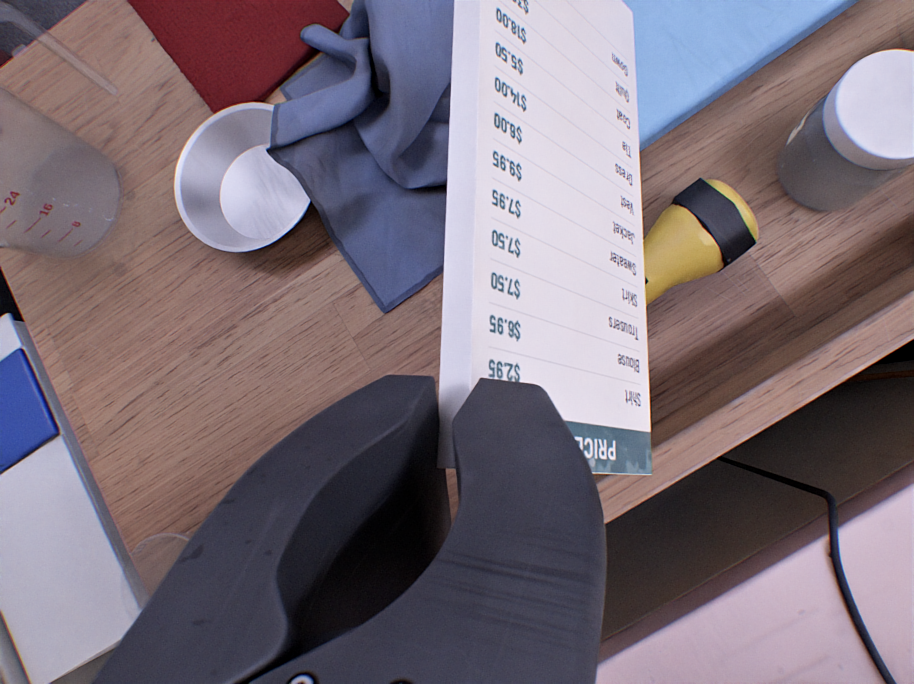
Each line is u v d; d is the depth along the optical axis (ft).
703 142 1.291
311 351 1.394
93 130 1.568
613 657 1.337
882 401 1.932
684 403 1.240
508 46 0.610
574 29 0.716
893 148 0.958
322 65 1.462
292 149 1.328
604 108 0.743
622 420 0.671
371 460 0.387
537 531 0.303
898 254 1.199
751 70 1.243
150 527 1.417
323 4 1.465
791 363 0.926
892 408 1.809
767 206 1.254
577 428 0.605
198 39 1.519
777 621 1.282
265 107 1.364
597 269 0.676
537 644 0.250
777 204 1.251
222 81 1.491
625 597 1.637
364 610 0.420
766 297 1.235
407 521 0.447
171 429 1.434
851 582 1.265
